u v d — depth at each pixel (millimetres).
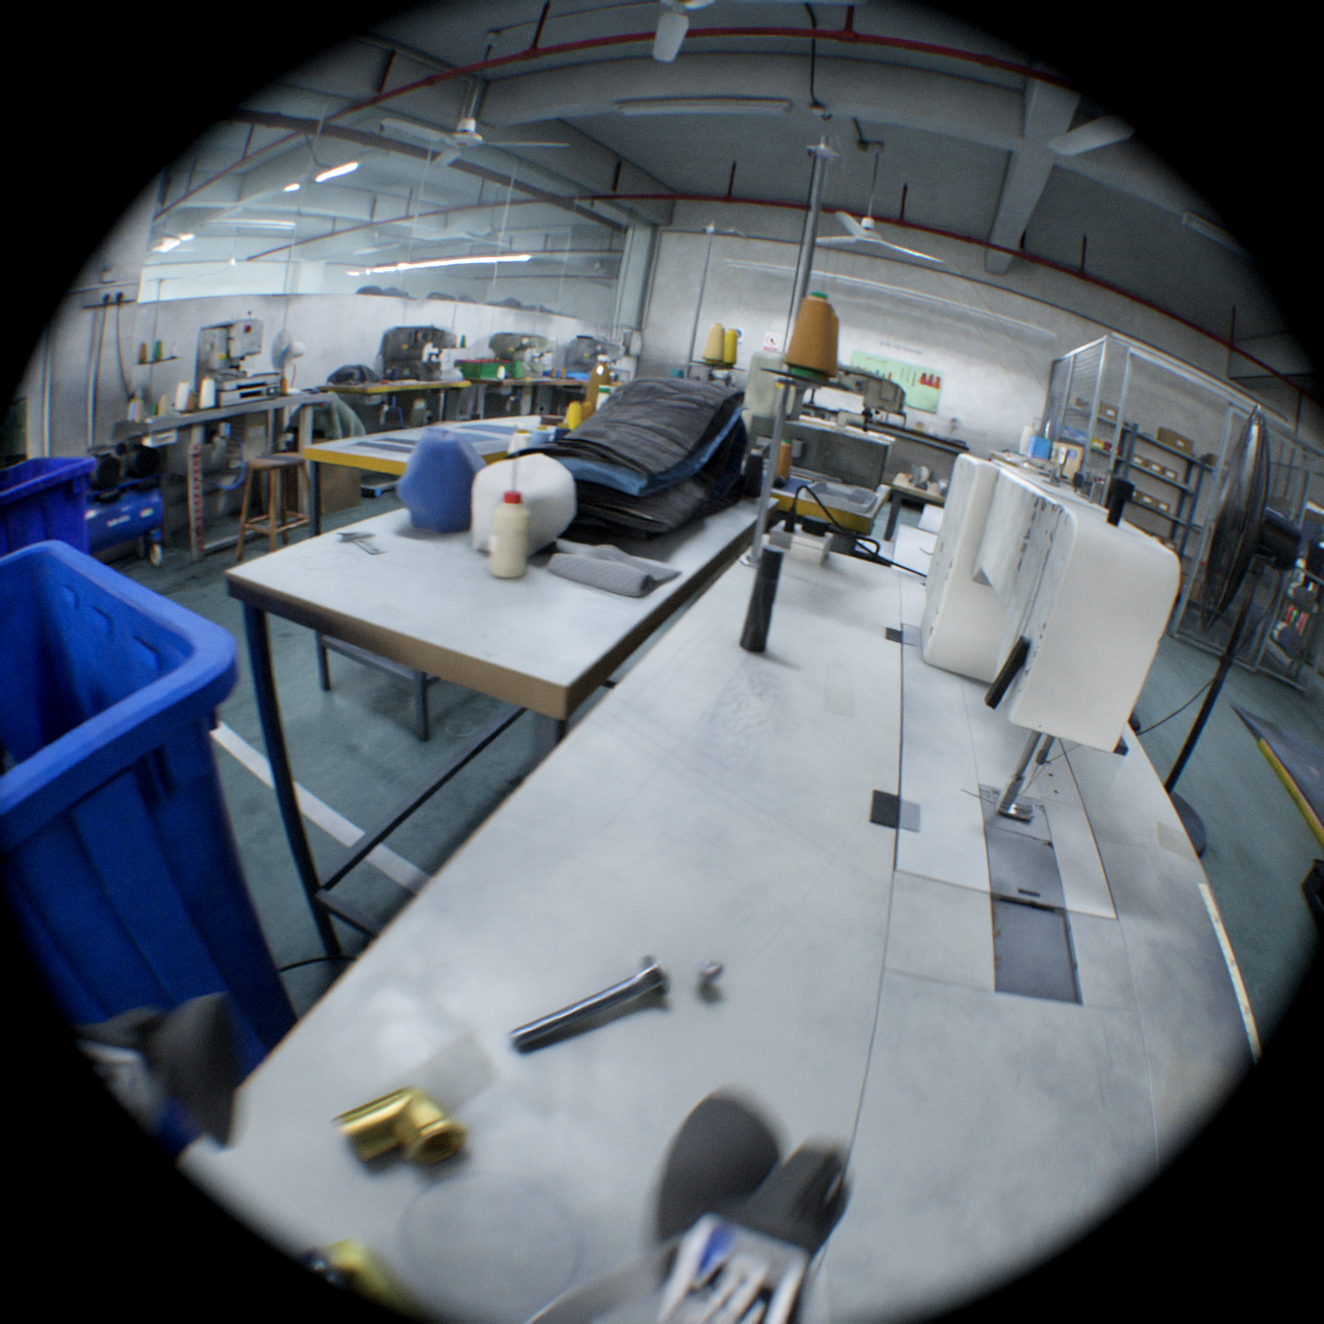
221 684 420
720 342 1484
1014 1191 170
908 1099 225
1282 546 1227
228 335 2352
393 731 1676
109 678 564
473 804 1478
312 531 1562
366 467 1386
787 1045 254
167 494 2564
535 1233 154
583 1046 241
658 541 978
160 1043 82
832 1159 75
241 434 2763
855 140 3879
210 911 467
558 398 5936
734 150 4764
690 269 7058
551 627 644
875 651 692
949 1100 223
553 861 346
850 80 2536
